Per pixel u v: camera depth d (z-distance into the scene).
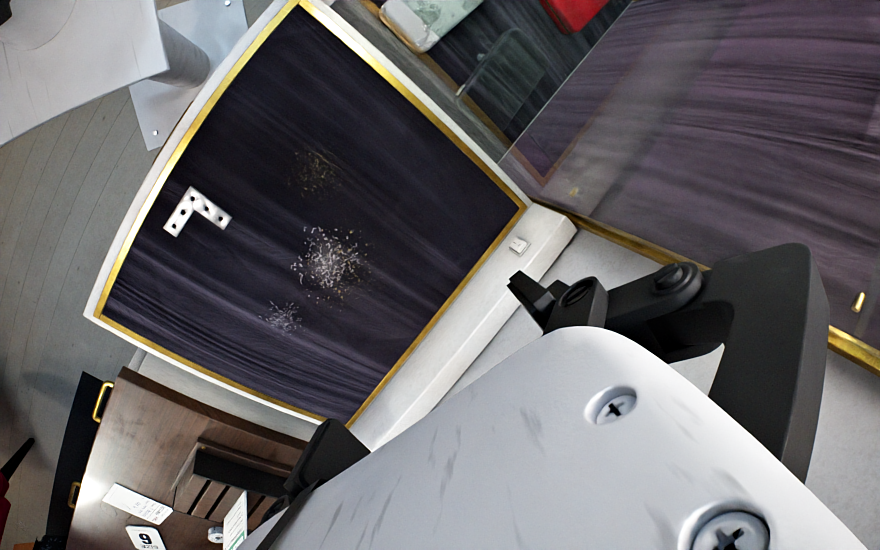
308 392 0.498
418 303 0.520
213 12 0.910
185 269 0.372
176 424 0.455
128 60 0.325
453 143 0.455
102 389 0.482
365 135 0.408
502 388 0.051
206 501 0.454
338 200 0.423
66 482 1.149
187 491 0.434
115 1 0.288
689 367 0.305
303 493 0.064
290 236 0.414
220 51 0.970
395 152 0.430
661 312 0.065
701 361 0.300
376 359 0.525
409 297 0.510
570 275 0.476
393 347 0.529
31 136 0.762
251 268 0.406
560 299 0.085
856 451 0.165
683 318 0.062
